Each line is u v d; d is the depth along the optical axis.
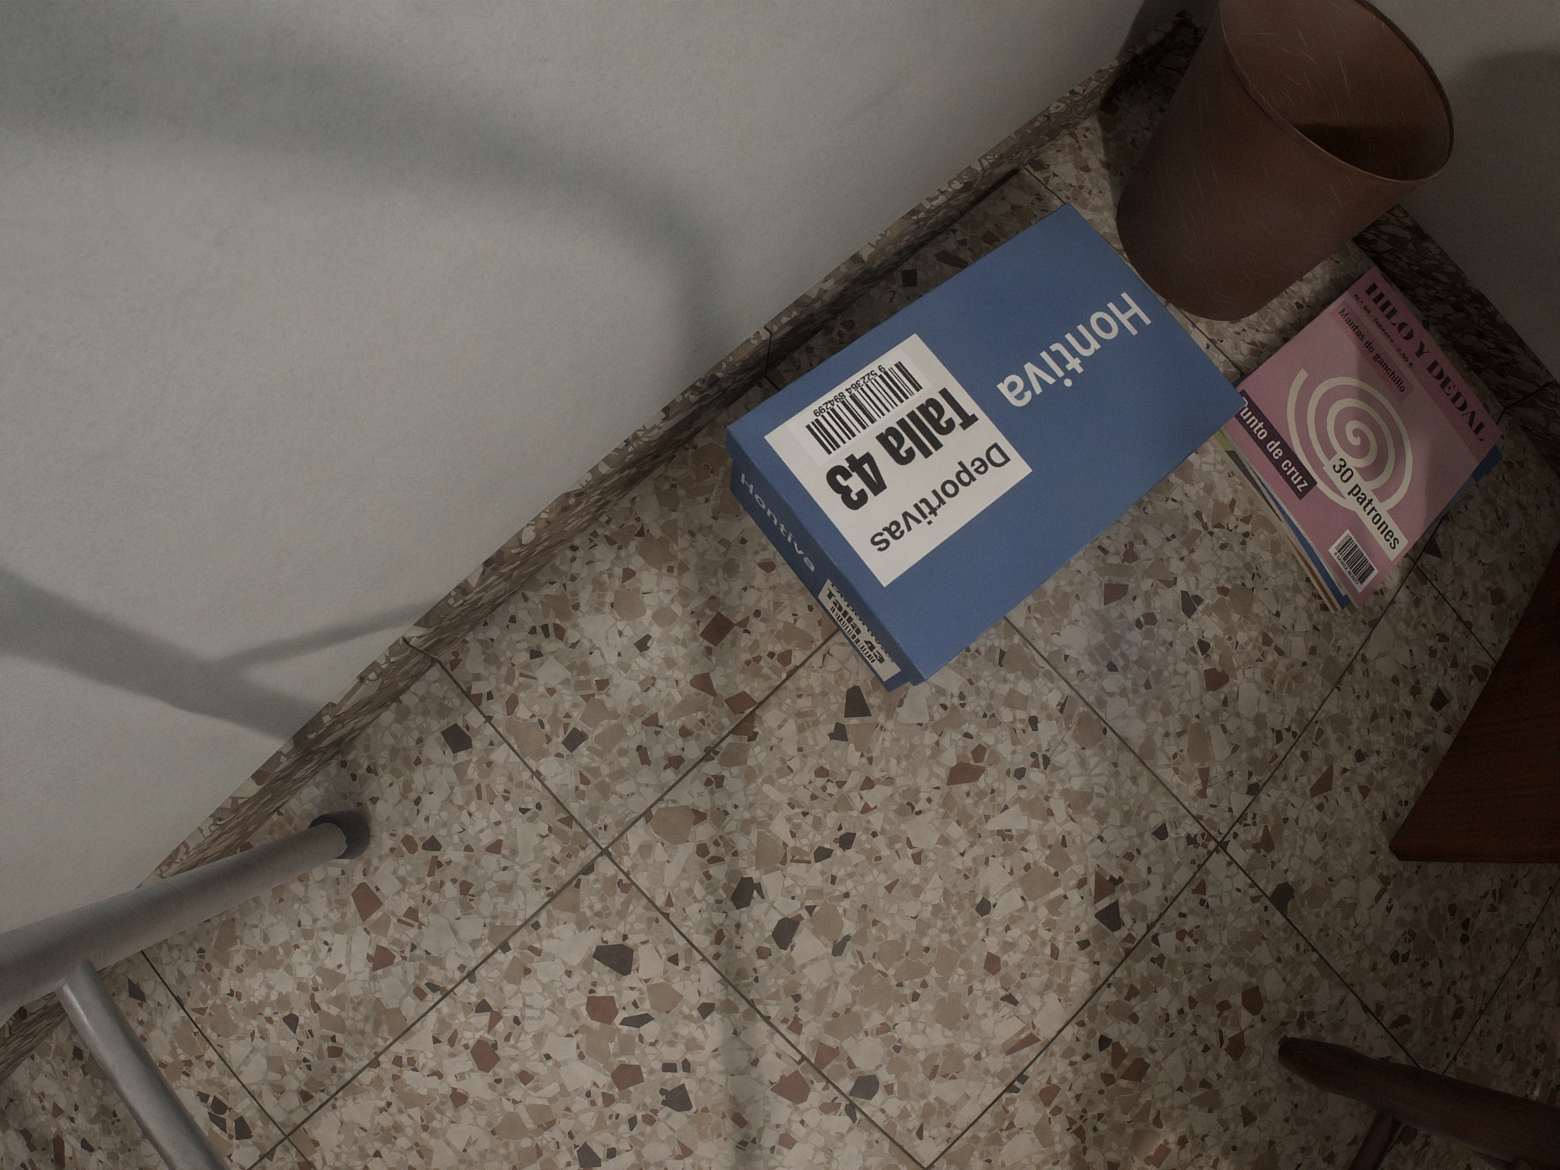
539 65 0.285
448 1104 0.571
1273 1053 0.622
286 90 0.215
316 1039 0.573
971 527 0.581
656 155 0.383
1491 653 0.723
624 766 0.643
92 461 0.256
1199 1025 0.625
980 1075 0.606
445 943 0.601
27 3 0.138
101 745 0.377
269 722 0.516
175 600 0.350
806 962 0.619
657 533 0.687
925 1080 0.603
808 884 0.633
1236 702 0.691
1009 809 0.657
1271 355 0.776
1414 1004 0.637
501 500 0.548
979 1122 0.597
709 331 0.592
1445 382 0.762
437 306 0.351
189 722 0.434
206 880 0.371
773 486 0.578
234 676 0.440
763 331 0.658
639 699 0.656
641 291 0.477
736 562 0.687
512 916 0.610
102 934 0.275
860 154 0.542
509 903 0.612
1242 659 0.700
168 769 0.451
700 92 0.368
